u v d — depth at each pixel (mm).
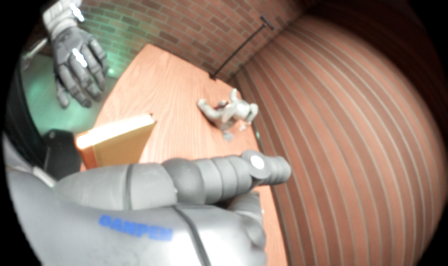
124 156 231
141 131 207
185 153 492
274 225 599
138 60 541
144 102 467
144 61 569
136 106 433
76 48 73
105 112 331
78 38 71
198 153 535
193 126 592
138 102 447
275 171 67
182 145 501
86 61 96
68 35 57
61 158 382
